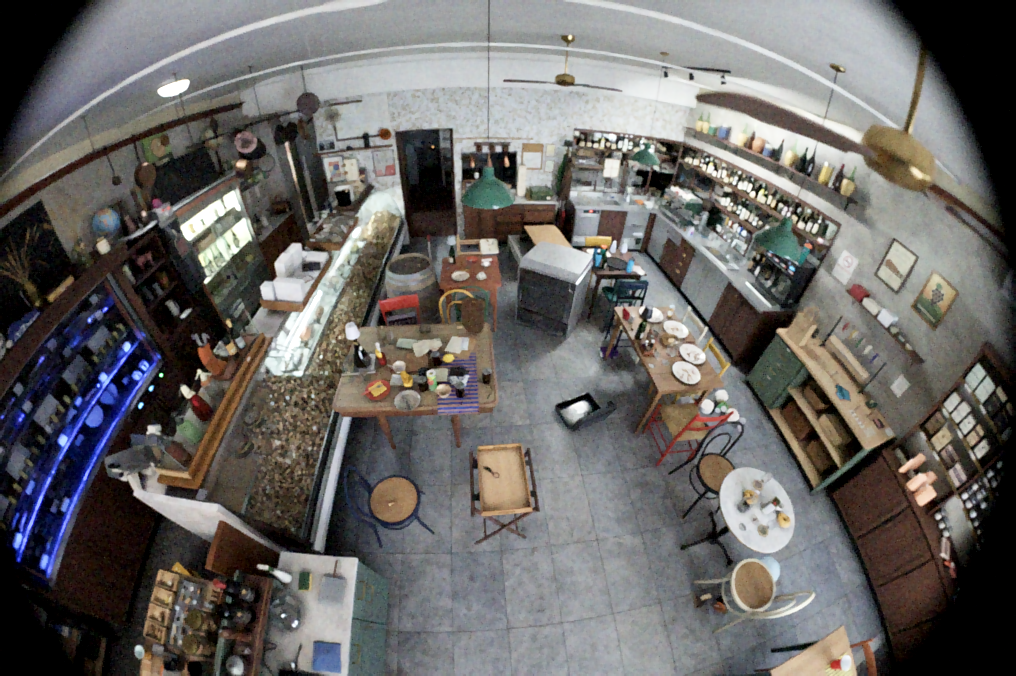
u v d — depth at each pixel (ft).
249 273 14.464
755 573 5.676
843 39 1.922
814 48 2.768
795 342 9.471
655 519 8.330
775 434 10.115
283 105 13.980
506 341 13.818
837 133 1.097
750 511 5.964
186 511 4.739
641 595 6.859
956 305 4.221
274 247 16.544
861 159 6.725
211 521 5.027
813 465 8.635
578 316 14.332
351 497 8.830
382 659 5.449
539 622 6.559
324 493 7.443
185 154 10.328
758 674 3.894
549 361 12.974
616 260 14.063
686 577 7.049
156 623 3.505
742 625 5.851
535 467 9.682
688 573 7.119
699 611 6.348
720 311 13.484
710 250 14.303
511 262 18.773
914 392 5.770
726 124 12.663
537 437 10.459
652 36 5.907
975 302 3.542
